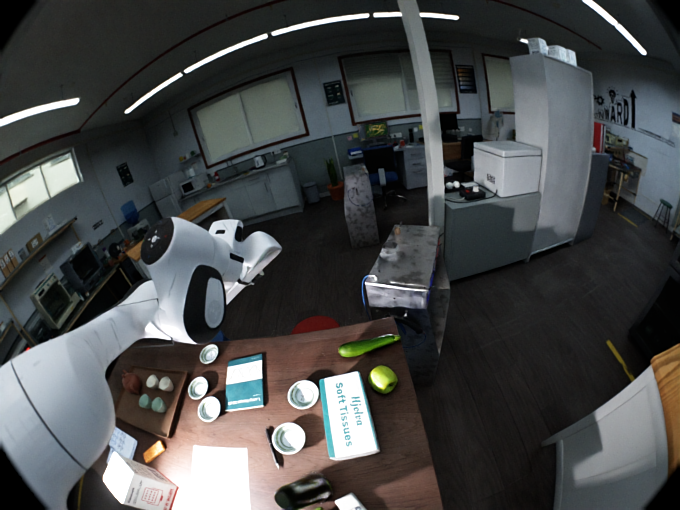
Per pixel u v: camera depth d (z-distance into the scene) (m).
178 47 1.427
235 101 3.261
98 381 0.092
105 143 2.146
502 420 0.828
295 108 3.442
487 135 3.806
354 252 2.535
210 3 0.948
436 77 3.166
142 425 0.462
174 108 3.041
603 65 1.324
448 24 2.288
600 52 1.197
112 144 2.315
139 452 0.361
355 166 2.437
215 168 3.820
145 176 3.254
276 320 1.888
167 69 1.786
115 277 2.151
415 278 0.808
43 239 1.071
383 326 0.772
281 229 3.469
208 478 0.349
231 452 0.437
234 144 3.686
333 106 3.467
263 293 2.237
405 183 3.782
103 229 2.213
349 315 1.794
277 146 3.758
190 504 0.254
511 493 0.450
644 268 1.009
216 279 0.291
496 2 1.245
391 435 0.454
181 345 0.830
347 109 3.512
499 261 1.718
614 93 1.438
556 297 1.345
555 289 1.409
